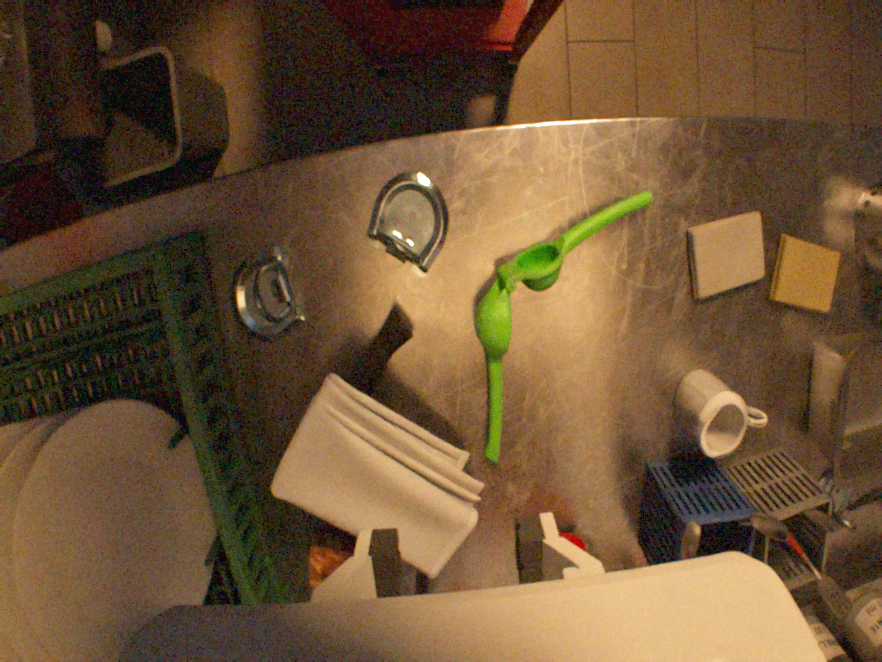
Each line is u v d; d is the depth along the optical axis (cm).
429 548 63.7
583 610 14.1
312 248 56.9
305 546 67.8
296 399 61.7
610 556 76.5
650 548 71.2
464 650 12.9
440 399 65.0
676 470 70.8
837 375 65.4
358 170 55.3
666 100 141.5
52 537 41.9
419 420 65.3
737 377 71.2
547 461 70.0
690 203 62.8
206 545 60.4
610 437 70.5
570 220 61.1
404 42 107.4
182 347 48.1
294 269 57.2
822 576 67.2
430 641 13.1
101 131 60.0
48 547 41.4
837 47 143.2
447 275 60.6
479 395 65.7
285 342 59.4
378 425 55.5
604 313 65.2
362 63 125.5
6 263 48.6
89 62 55.7
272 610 13.7
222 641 12.5
